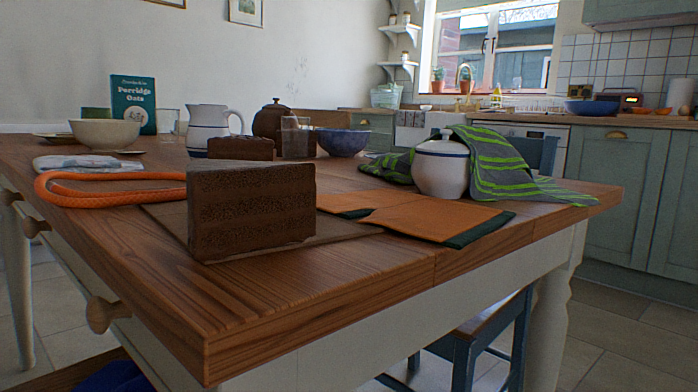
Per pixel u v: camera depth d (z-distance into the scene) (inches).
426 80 148.09
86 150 38.01
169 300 10.00
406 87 149.23
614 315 77.44
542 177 32.76
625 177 84.77
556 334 33.18
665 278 83.54
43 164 24.74
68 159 27.74
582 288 89.30
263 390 12.28
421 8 142.09
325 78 134.99
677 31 94.68
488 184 25.25
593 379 57.79
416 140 118.91
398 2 147.79
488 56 133.54
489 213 19.65
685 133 77.14
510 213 20.11
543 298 33.43
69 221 16.62
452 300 19.97
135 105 56.89
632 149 83.46
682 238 79.20
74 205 17.79
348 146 41.65
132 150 39.74
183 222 15.97
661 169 80.20
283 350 10.19
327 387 14.62
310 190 13.87
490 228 17.24
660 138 79.85
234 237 12.26
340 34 136.38
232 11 108.80
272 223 13.07
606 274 90.94
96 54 89.79
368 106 151.08
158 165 31.15
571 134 90.83
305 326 10.58
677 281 82.21
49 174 20.47
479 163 24.45
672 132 79.11
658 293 84.61
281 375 12.68
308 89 130.93
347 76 141.54
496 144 26.85
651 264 82.81
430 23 144.39
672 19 89.83
